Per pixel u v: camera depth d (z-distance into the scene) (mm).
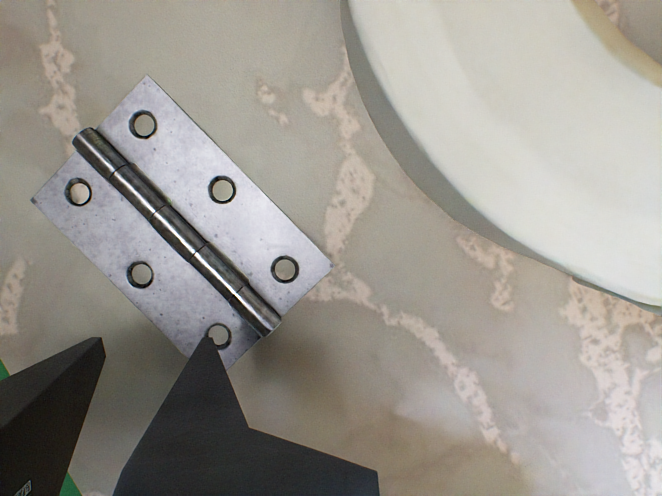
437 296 161
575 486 165
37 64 160
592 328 160
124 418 169
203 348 128
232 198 160
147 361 167
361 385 165
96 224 162
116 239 162
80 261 165
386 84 104
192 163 159
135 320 166
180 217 159
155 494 79
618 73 101
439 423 165
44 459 108
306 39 156
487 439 165
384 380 164
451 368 163
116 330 167
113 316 166
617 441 163
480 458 165
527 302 160
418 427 165
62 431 115
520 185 104
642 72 101
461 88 102
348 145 158
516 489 166
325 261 160
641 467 163
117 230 162
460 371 163
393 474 167
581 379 161
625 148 102
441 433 165
